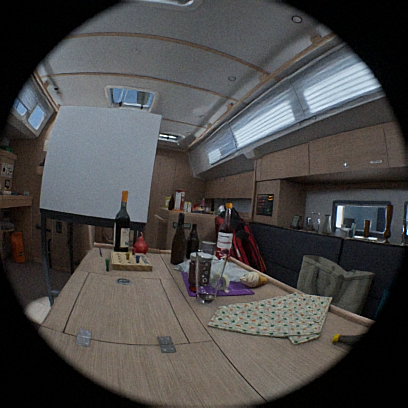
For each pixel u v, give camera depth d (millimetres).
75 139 1046
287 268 1315
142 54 1024
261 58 981
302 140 1365
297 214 1732
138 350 251
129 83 1414
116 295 450
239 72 1195
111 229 2989
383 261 591
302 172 1368
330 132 1081
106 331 280
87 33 666
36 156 1682
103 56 972
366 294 519
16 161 1540
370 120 723
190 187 3841
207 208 3370
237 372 216
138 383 164
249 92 1347
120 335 282
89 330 261
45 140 1723
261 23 655
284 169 1574
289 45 774
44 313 870
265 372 208
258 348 287
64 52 775
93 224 1122
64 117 998
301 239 1250
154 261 839
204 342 310
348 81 670
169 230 1683
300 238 1262
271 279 688
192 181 3854
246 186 2537
